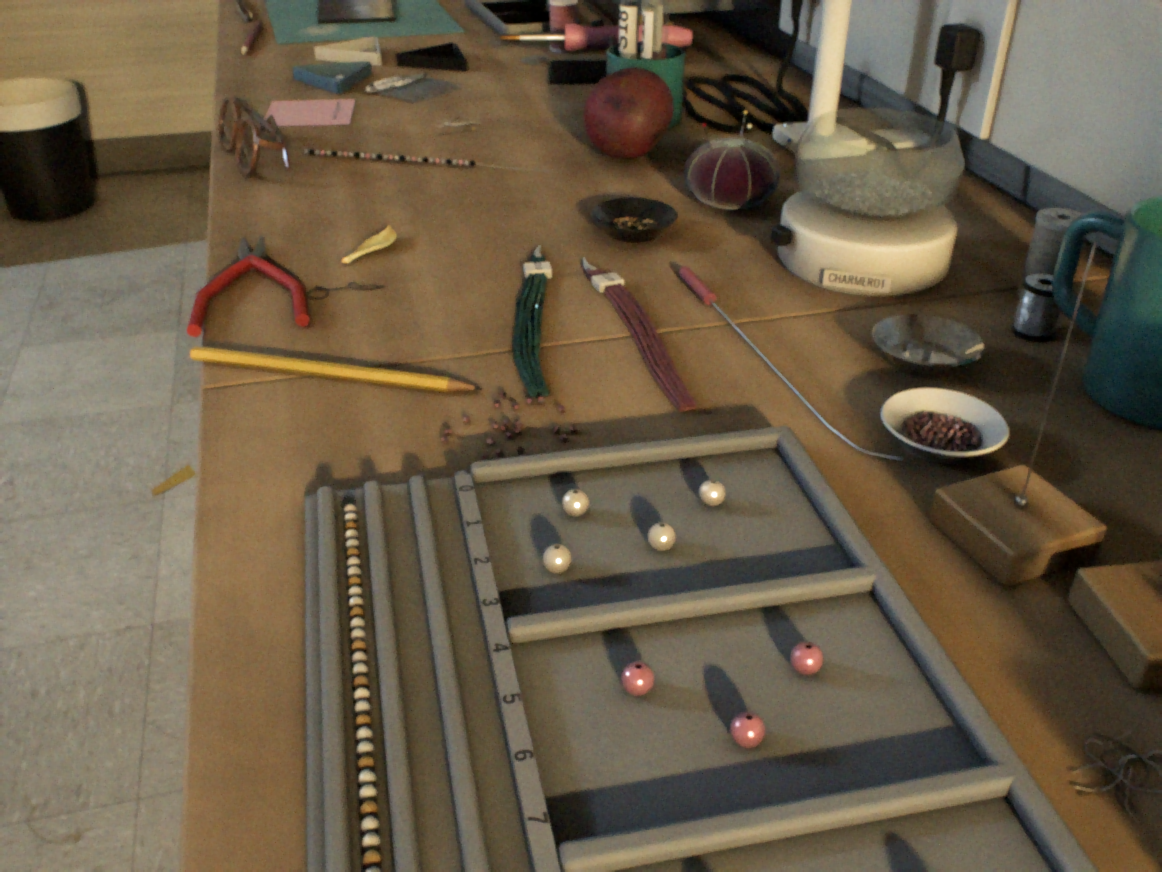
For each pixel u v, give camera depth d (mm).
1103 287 677
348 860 317
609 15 1314
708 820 326
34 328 2242
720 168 751
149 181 2974
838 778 349
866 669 390
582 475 491
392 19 1269
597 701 376
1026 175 816
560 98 1015
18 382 2057
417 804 340
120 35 2836
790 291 668
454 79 1067
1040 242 638
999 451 521
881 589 416
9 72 2813
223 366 584
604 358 595
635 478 489
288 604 426
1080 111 687
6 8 2734
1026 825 332
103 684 1409
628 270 692
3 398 2008
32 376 2076
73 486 1776
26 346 2176
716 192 757
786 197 803
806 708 374
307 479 496
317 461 509
